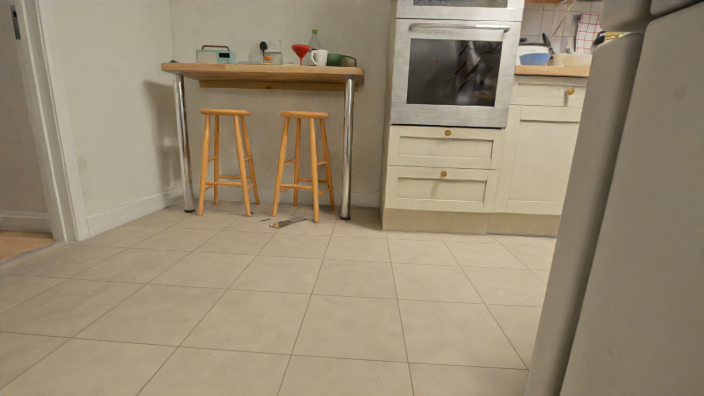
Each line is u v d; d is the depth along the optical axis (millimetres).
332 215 2086
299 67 1751
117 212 1717
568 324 325
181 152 1943
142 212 1915
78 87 1460
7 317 907
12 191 1561
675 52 216
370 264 1364
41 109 1342
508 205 1705
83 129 1498
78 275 1170
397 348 848
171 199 2202
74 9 1415
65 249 1396
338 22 2065
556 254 344
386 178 1693
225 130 2273
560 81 1543
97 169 1590
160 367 750
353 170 2295
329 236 1690
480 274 1304
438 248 1574
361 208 2291
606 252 273
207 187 2011
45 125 1363
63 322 898
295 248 1510
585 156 305
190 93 2223
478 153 1636
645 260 234
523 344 880
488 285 1213
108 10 1603
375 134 2226
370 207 2328
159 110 2050
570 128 1601
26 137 1490
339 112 2203
